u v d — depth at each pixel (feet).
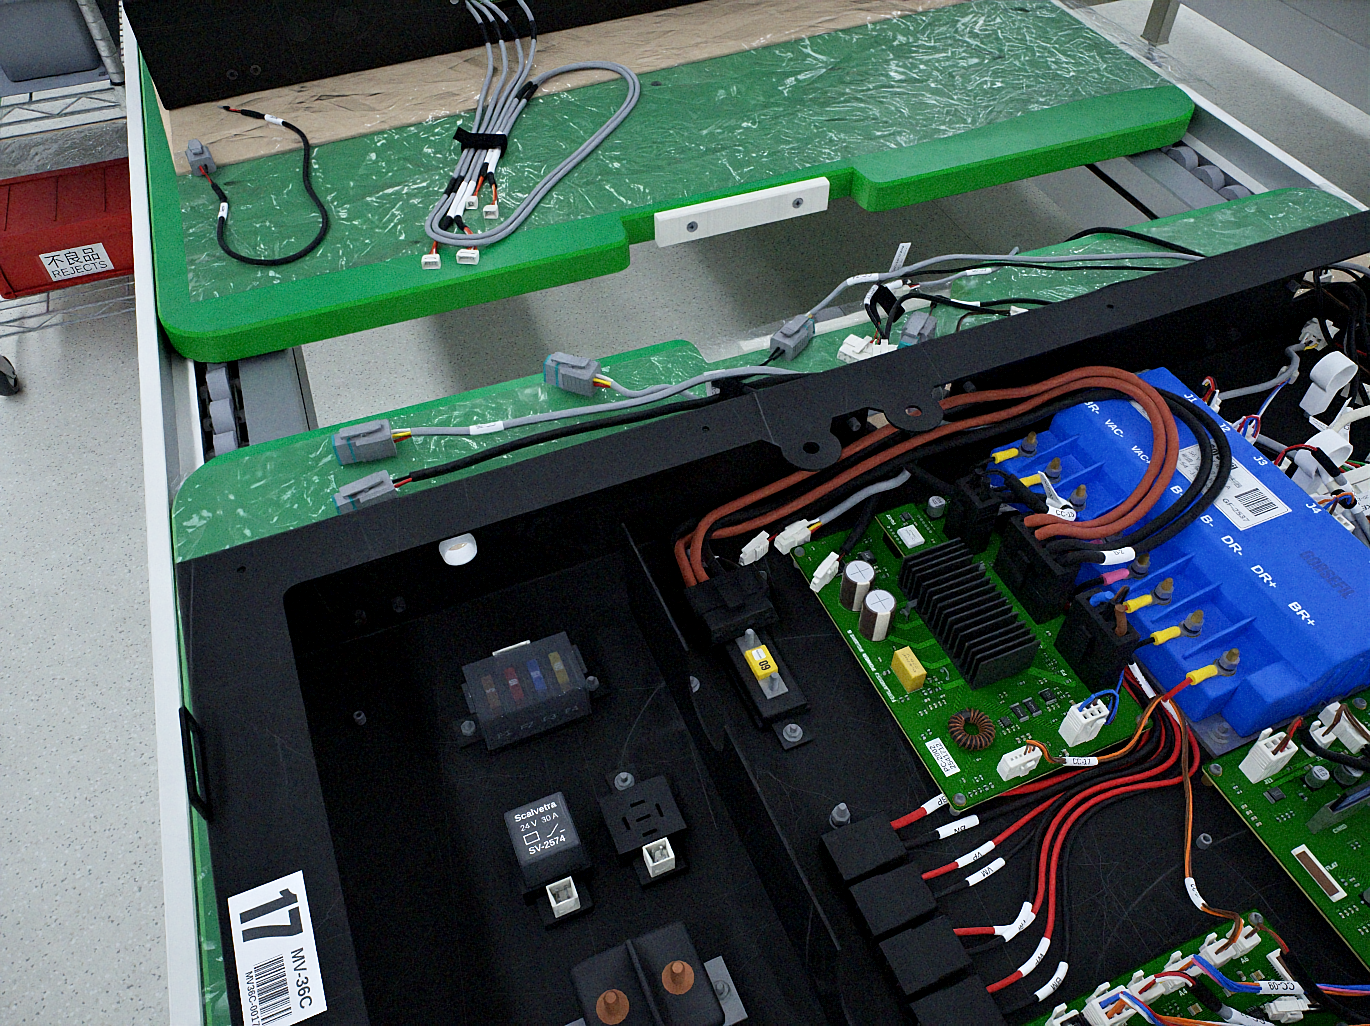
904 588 1.891
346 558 1.614
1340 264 2.388
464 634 1.908
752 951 1.528
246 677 1.470
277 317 2.566
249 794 1.351
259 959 1.211
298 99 3.287
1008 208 7.623
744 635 1.852
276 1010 1.174
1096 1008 1.357
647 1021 1.324
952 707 1.757
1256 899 1.576
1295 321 2.463
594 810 1.677
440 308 2.710
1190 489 1.870
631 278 7.069
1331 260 2.128
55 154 7.089
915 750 1.708
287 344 2.619
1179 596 1.832
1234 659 1.704
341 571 1.602
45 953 4.102
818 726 1.777
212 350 2.562
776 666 1.791
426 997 1.487
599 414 2.326
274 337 2.592
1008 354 1.934
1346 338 2.315
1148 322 2.220
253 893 1.263
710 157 3.065
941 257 2.629
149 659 5.024
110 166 6.237
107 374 6.428
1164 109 3.245
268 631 1.523
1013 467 2.046
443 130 3.178
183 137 3.131
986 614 1.762
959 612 1.787
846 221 7.519
